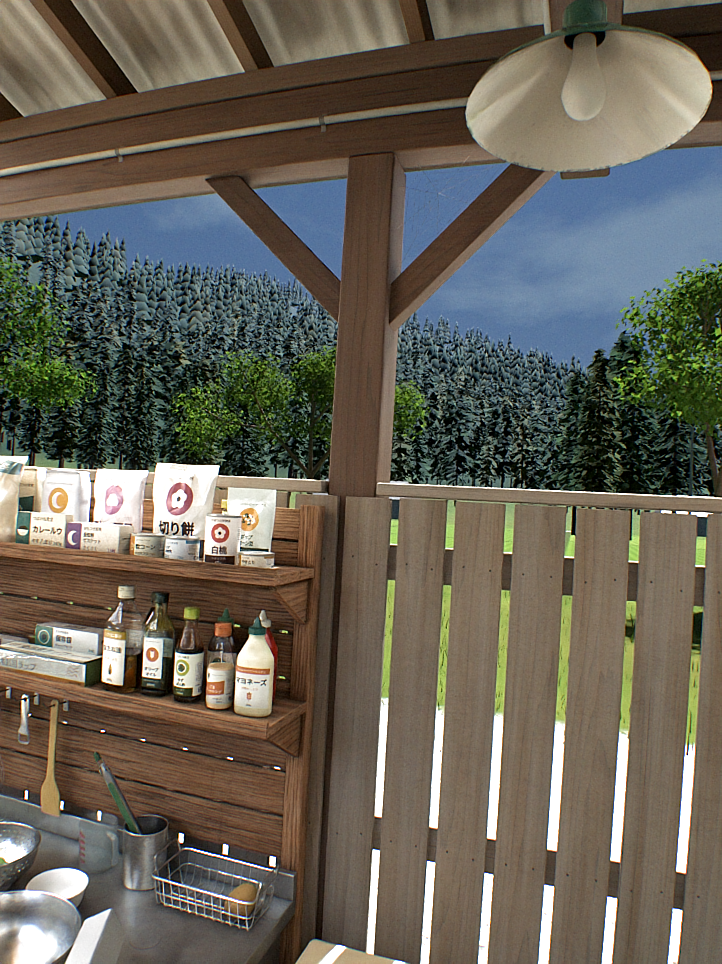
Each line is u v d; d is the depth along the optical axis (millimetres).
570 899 1309
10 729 1721
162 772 1567
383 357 1529
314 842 1487
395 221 1576
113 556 1396
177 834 1605
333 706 1513
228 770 1513
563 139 922
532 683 1360
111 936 499
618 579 1320
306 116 1629
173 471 1532
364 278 1549
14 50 1847
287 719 1358
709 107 1335
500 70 780
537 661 1360
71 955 471
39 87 1998
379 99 1570
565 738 1333
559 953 1308
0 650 1526
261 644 1341
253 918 1308
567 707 1336
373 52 1577
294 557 1491
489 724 1382
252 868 1453
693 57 699
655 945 1253
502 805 1363
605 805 1301
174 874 1492
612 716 1308
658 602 1294
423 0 1500
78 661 1448
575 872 1310
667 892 1253
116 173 1805
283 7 1647
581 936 1297
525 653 1368
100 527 1446
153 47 1804
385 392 1553
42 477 1663
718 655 1254
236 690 1340
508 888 1349
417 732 1429
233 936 1284
